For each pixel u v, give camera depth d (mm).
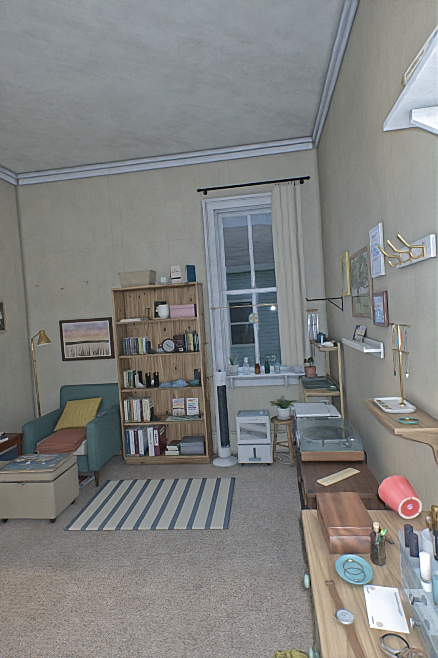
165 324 4084
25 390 4232
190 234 4038
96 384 4091
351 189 2432
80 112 3084
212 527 2659
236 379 4004
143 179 4085
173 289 4055
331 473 2004
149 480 3493
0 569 2383
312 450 2140
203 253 4027
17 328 4163
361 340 2269
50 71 2567
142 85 2781
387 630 798
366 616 836
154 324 4101
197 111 3181
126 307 4137
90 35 2270
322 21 2282
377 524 1001
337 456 2118
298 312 3732
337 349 3069
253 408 4020
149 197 4084
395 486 1225
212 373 4067
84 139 3539
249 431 3663
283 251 3737
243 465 3714
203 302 4049
